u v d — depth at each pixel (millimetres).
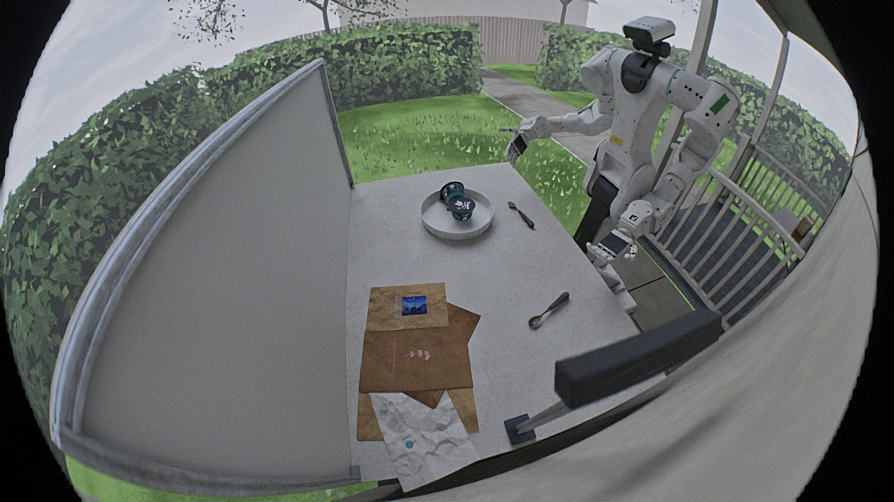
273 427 273
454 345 682
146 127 2533
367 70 4418
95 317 86
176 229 194
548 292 788
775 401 79
